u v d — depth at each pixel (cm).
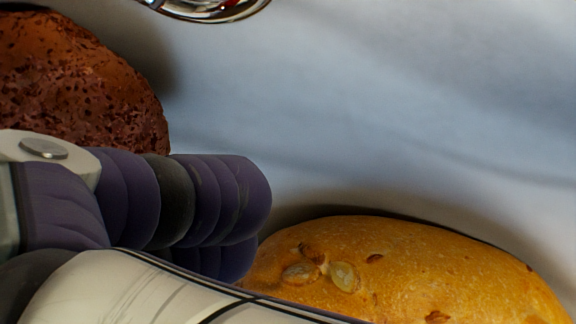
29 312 12.4
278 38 27.9
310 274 30.1
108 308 12.2
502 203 29.8
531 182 29.1
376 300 29.6
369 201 31.0
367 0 26.4
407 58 27.3
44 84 27.3
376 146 29.5
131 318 12.1
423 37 26.8
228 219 18.3
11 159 15.7
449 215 30.6
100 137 27.7
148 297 12.2
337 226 30.5
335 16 27.0
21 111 27.2
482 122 28.1
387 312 29.6
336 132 29.5
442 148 29.0
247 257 20.5
